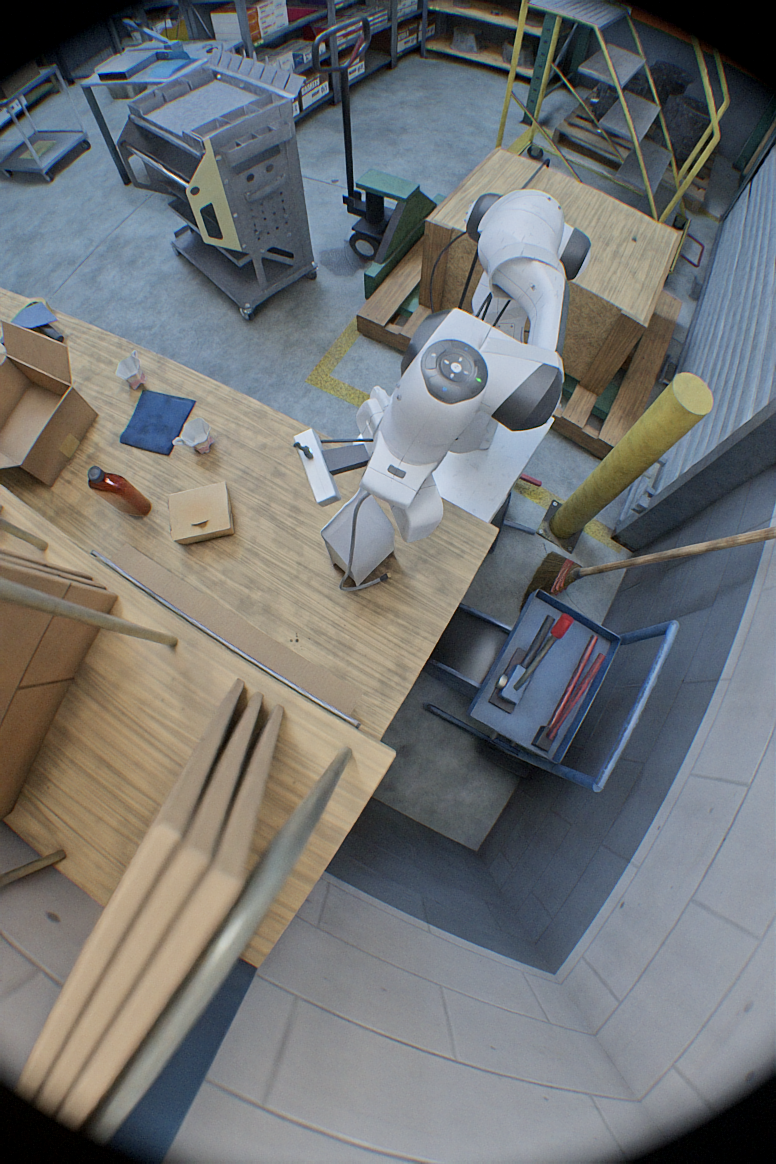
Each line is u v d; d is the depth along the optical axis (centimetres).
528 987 75.6
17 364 114.8
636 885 83.7
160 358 127.4
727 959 50.1
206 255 221.6
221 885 10.7
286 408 217.6
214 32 169.6
